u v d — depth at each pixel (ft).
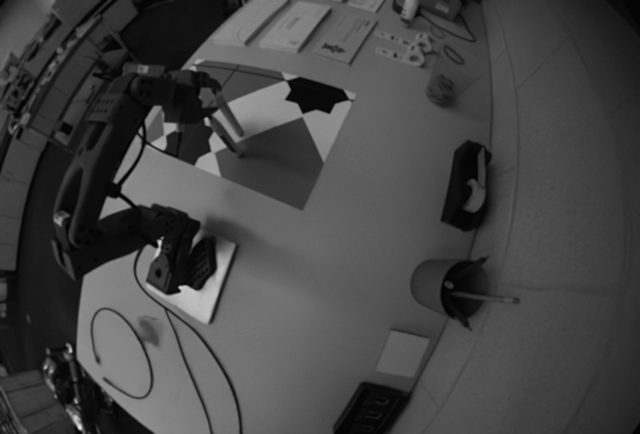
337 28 1.379
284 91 1.312
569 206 0.497
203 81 0.708
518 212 0.827
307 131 1.263
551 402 0.264
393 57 1.346
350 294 1.134
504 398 0.461
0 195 2.615
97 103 0.401
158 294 1.120
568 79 0.455
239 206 1.215
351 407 0.966
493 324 0.737
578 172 0.458
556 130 0.597
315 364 1.084
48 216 4.124
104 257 0.490
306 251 1.171
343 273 1.150
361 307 1.123
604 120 0.280
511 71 1.015
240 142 1.267
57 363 2.121
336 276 1.149
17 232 3.830
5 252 3.120
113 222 0.589
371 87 1.307
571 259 0.439
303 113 1.282
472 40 1.387
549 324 0.443
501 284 0.796
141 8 5.611
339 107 1.283
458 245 1.150
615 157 0.250
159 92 0.514
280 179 1.226
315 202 1.206
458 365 0.817
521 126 0.899
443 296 0.911
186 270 1.051
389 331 1.088
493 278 0.870
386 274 1.143
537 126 0.748
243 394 1.061
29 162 3.894
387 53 1.353
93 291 1.164
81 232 0.381
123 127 0.441
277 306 1.135
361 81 1.315
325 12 1.390
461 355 0.837
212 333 1.119
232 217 1.207
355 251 1.164
